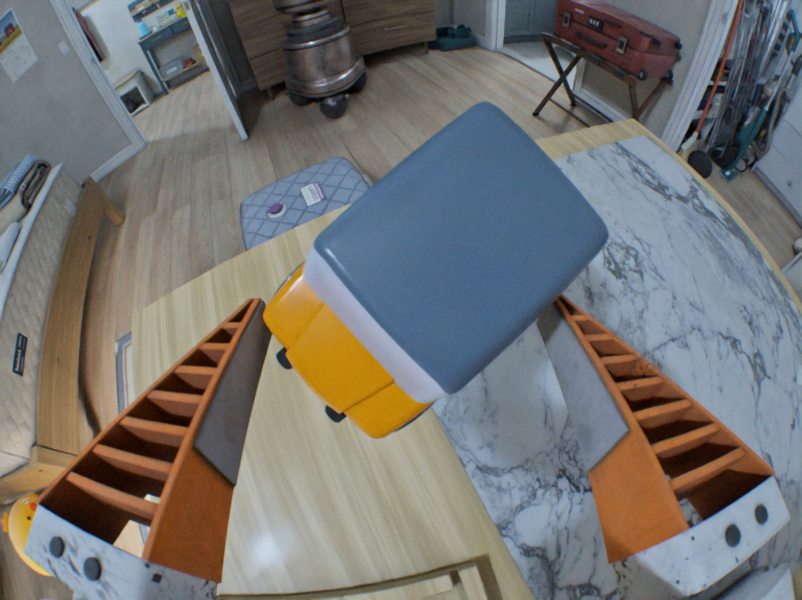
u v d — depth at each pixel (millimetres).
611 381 64
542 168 56
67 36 929
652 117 1266
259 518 194
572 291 254
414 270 57
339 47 1414
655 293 244
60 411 706
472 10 2008
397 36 1904
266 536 187
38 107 1139
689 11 683
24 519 502
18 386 559
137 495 56
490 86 1809
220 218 1422
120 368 1079
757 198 1246
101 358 1117
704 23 659
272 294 283
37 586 501
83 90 1335
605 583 144
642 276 254
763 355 197
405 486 201
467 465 201
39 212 834
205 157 1739
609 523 54
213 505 54
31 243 768
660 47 797
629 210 292
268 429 226
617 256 266
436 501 194
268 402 236
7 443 443
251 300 91
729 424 178
